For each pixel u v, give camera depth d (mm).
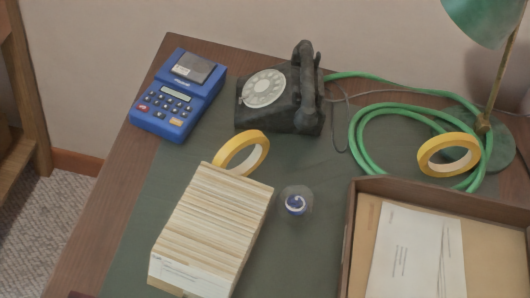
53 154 1834
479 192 1085
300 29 1307
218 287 837
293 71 1102
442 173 1085
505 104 1354
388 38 1279
